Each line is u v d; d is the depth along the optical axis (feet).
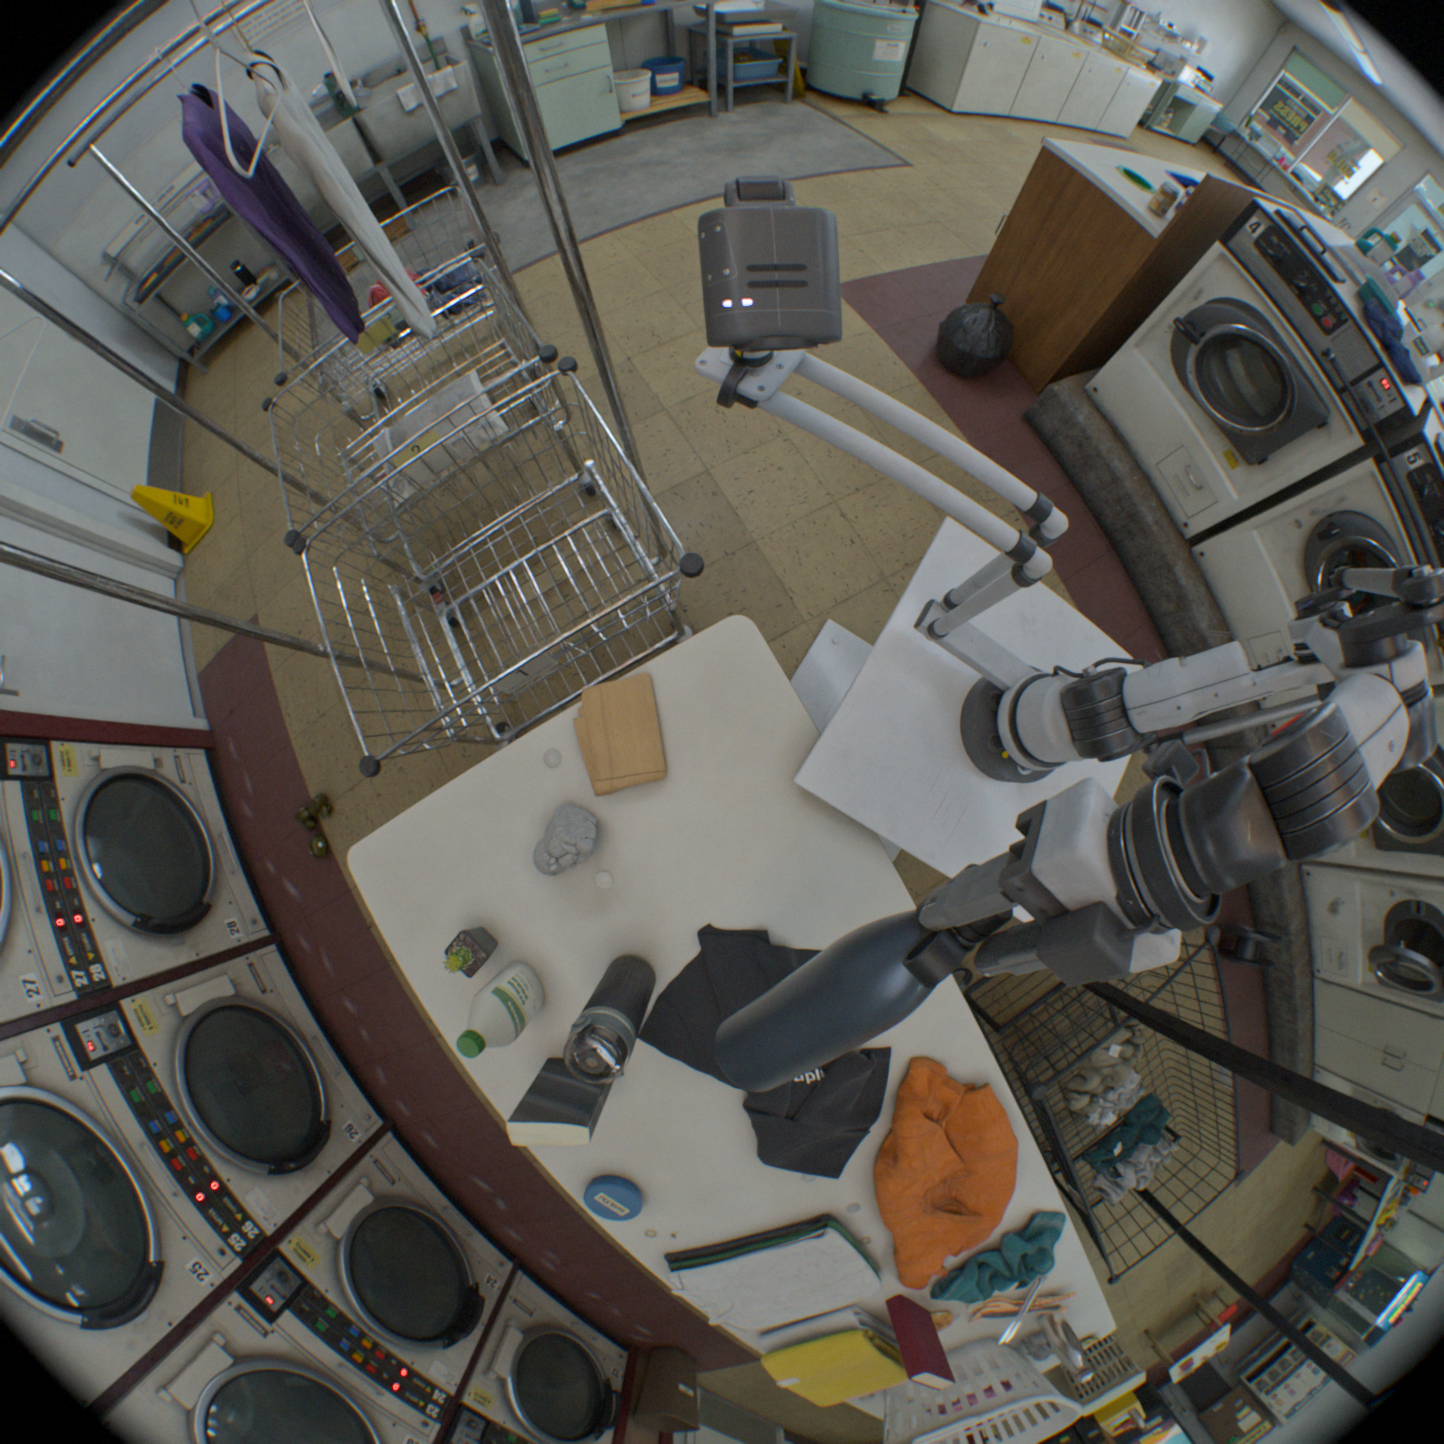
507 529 5.325
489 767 2.324
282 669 5.213
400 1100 4.802
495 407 2.982
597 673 5.204
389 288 1.894
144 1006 2.478
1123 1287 4.331
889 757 2.213
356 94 2.668
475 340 5.556
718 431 5.412
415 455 2.948
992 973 0.900
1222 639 4.459
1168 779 0.609
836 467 5.380
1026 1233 2.001
